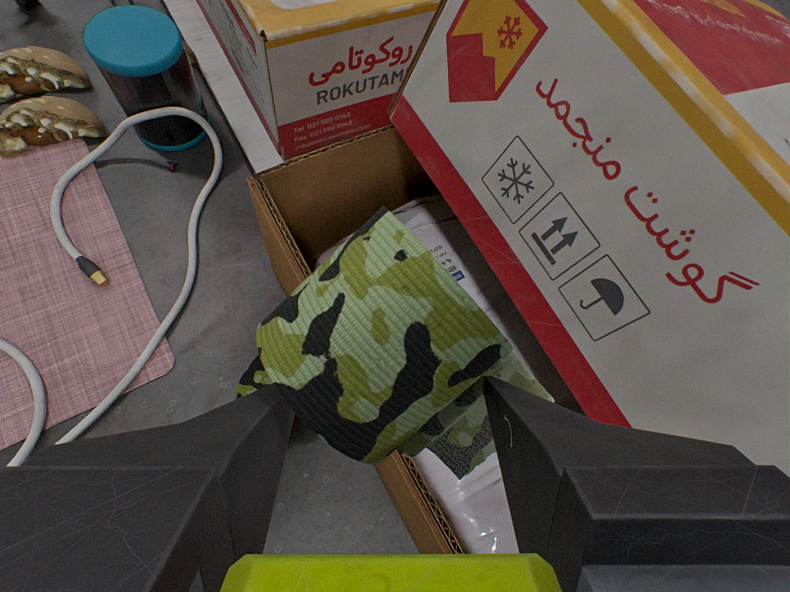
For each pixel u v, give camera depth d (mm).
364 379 98
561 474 73
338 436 101
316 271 114
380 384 98
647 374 227
